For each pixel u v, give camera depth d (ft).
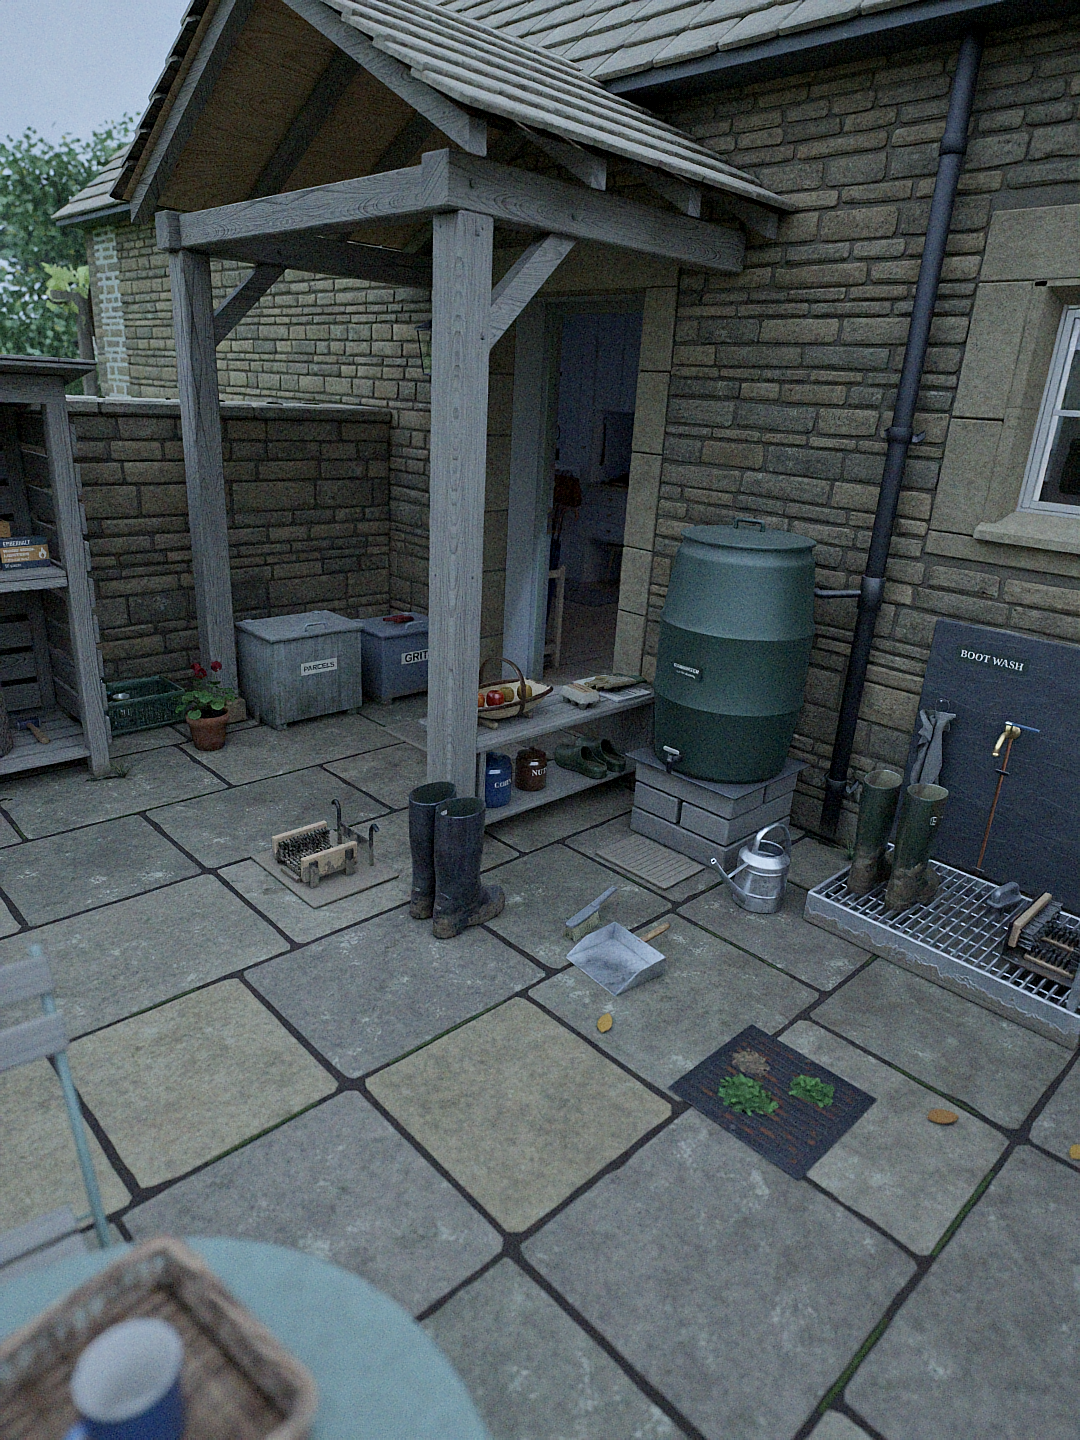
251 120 11.609
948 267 9.520
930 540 10.229
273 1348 2.809
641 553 13.299
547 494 16.481
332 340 17.939
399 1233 6.086
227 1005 8.176
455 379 8.721
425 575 17.240
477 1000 8.447
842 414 10.672
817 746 11.839
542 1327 5.534
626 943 9.380
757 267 11.117
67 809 11.584
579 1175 6.623
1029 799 9.972
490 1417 5.032
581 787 12.214
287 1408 2.776
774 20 9.727
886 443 10.403
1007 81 8.811
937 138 9.359
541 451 16.181
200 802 11.985
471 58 8.866
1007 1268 6.101
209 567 13.746
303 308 18.447
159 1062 7.457
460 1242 6.049
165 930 9.214
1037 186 8.834
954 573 10.115
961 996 8.929
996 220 9.107
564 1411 5.084
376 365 17.070
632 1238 6.153
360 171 13.167
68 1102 4.426
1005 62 8.816
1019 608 9.718
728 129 10.995
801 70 10.120
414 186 8.603
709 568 10.102
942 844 10.804
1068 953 9.055
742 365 11.508
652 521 13.033
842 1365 5.418
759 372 11.362
